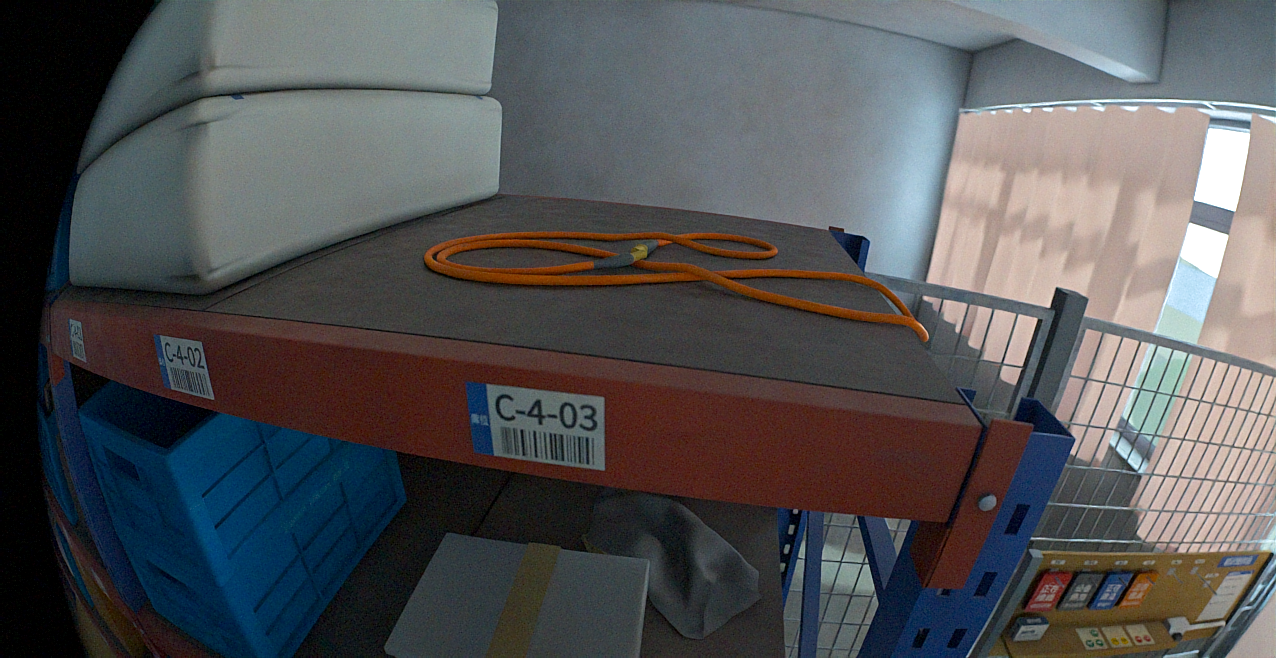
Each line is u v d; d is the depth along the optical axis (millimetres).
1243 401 1527
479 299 318
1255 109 1460
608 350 273
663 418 253
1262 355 1442
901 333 372
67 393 277
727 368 273
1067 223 2819
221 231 261
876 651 358
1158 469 1982
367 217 440
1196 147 1753
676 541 834
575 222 588
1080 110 2584
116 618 570
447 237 465
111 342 226
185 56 179
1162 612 1235
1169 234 1961
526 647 492
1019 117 3368
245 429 435
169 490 325
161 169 207
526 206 665
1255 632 1242
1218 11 1520
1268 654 1168
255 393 247
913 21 3960
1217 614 1269
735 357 288
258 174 287
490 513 830
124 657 587
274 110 284
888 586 359
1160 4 1883
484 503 849
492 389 246
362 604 607
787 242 635
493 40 611
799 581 2666
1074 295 884
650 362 268
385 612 608
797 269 505
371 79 402
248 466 442
